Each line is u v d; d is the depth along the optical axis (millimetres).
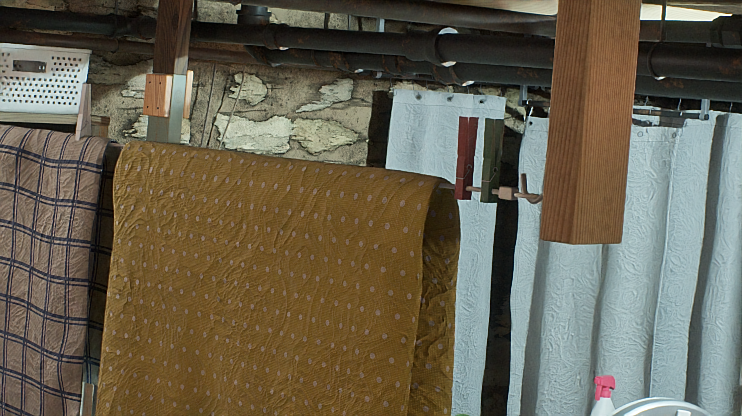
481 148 5609
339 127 5335
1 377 2081
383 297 1548
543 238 1399
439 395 1566
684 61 3038
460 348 5679
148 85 3985
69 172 1963
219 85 5032
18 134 2059
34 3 4566
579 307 5474
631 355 5320
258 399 1688
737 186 5147
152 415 1816
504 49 3366
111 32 4327
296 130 5238
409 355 1523
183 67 3962
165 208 1808
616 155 1400
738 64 2952
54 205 1999
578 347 5478
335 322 1598
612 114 1392
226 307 1731
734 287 5170
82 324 1954
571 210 1376
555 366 5518
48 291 2002
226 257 1731
